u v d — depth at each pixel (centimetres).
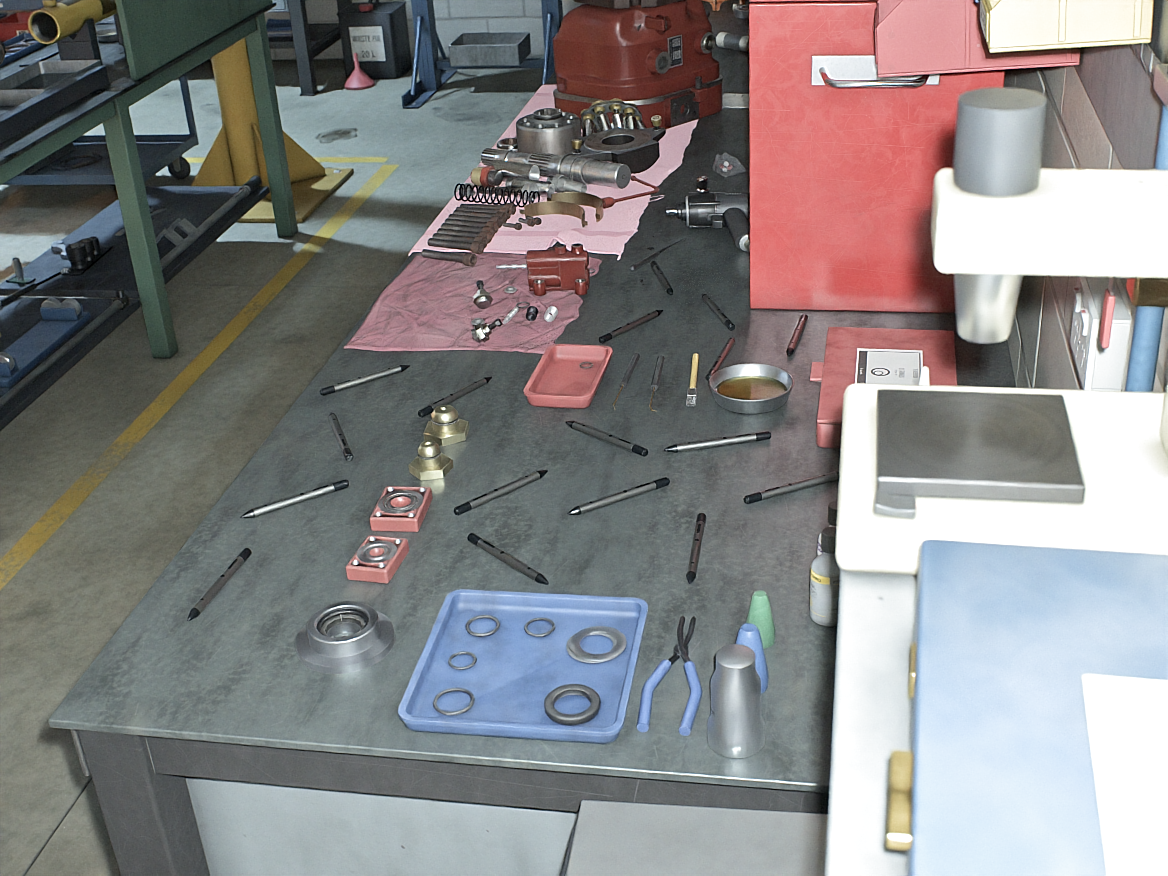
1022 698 58.0
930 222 199.0
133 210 403.9
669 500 163.4
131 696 136.5
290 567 155.2
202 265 494.6
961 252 72.5
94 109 371.6
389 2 719.4
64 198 571.8
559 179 259.2
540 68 716.4
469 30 740.5
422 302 219.1
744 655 121.7
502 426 181.8
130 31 389.1
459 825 143.2
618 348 200.7
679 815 112.8
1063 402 83.2
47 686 286.4
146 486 357.5
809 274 206.0
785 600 144.7
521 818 141.2
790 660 136.0
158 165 549.4
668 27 281.3
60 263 448.3
